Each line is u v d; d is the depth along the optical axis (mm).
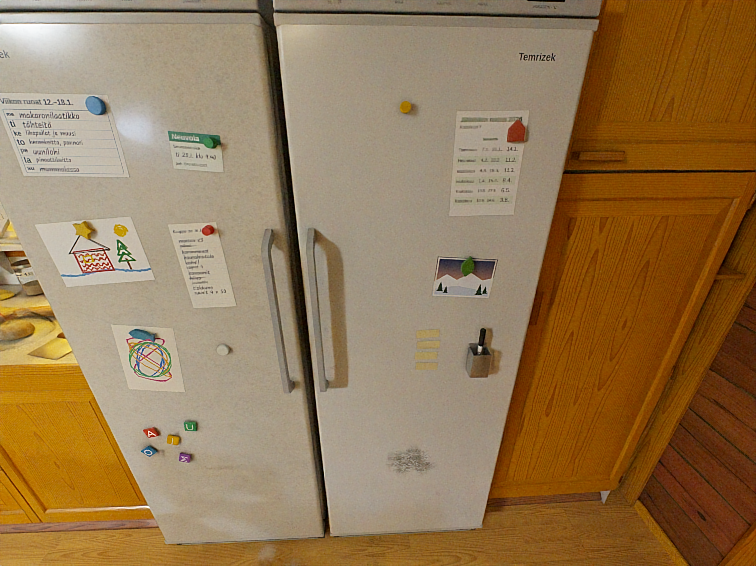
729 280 1011
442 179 689
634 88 724
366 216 715
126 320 794
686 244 893
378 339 853
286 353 858
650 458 1309
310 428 993
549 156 679
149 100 602
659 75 715
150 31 559
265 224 711
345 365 884
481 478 1118
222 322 809
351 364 883
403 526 1216
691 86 727
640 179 810
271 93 629
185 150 641
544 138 664
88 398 997
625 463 1285
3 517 1214
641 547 1271
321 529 1204
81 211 680
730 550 1038
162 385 881
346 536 1276
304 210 702
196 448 991
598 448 1238
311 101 616
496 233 746
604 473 1308
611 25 676
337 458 1039
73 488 1163
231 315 802
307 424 973
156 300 775
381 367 893
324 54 586
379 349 867
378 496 1132
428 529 1231
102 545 1279
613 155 752
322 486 1223
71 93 591
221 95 605
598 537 1306
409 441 1022
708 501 1108
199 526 1157
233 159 653
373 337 850
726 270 993
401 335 851
